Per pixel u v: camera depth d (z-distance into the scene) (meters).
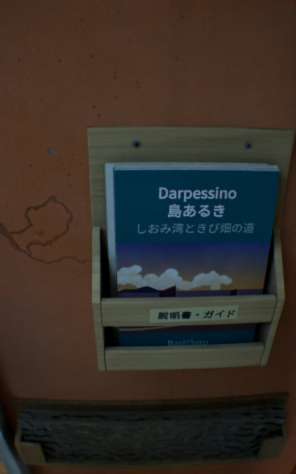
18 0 0.309
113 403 0.581
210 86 0.356
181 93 0.360
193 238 0.404
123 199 0.385
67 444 0.573
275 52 0.339
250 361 0.457
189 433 0.561
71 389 0.573
